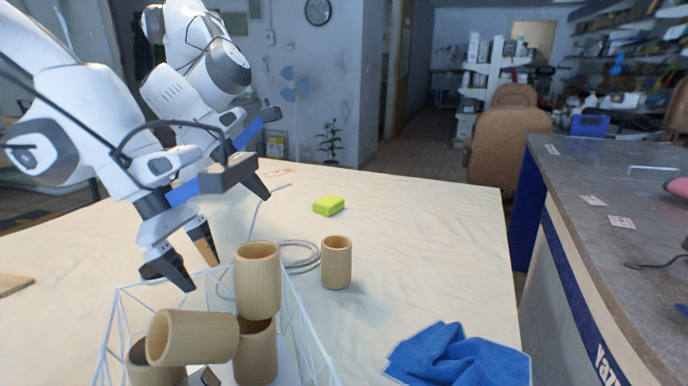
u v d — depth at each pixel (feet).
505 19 28.194
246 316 1.764
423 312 2.410
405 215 3.813
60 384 1.880
